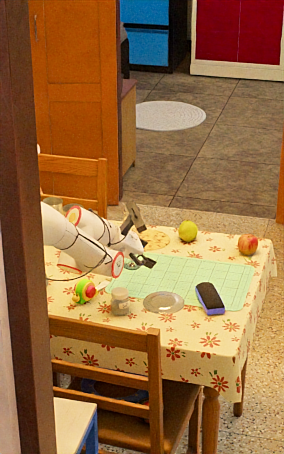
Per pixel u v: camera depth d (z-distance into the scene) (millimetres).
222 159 5802
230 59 7146
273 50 7016
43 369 1680
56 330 2526
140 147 5997
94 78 4866
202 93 6923
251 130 6237
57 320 2502
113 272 2606
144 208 5196
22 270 1525
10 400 1647
